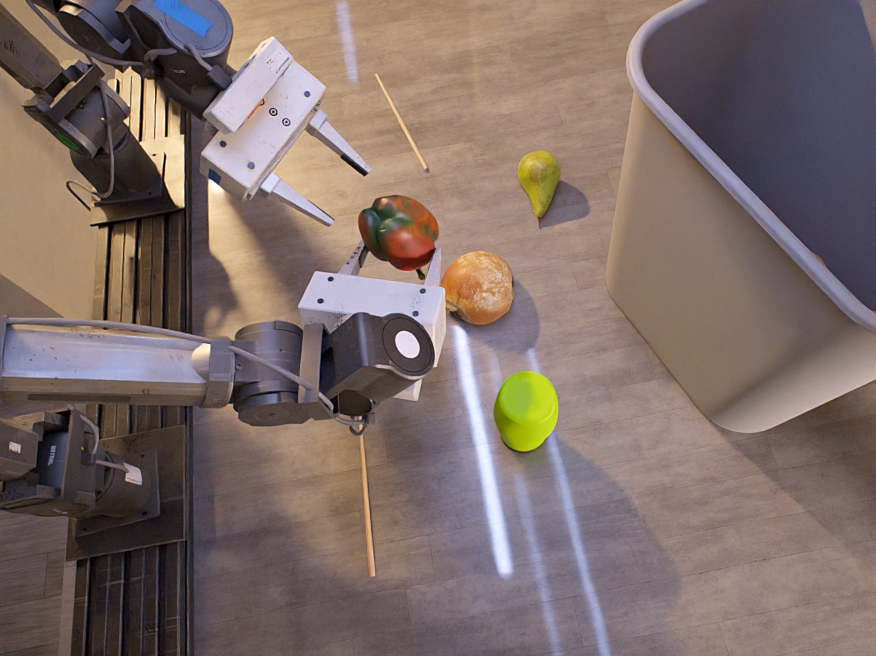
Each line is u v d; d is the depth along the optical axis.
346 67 1.065
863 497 0.745
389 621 0.721
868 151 0.640
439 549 0.749
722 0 0.570
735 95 0.705
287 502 0.782
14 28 0.725
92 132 0.804
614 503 0.759
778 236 0.461
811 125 0.684
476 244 0.913
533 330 0.854
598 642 0.701
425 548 0.751
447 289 0.838
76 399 0.438
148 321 0.848
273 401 0.482
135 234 0.906
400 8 1.113
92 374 0.430
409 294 0.600
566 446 0.789
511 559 0.740
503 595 0.725
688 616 0.706
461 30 1.083
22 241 1.357
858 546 0.724
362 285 0.609
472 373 0.835
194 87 0.580
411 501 0.773
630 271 0.750
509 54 1.055
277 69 0.558
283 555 0.757
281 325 0.510
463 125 1.001
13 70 0.740
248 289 0.905
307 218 0.948
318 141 1.005
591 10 1.084
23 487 0.574
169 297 0.861
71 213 1.570
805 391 0.581
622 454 0.781
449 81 1.039
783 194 0.764
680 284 0.655
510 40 1.067
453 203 0.943
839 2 0.592
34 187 1.437
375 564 0.747
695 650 0.692
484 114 1.007
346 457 0.800
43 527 1.589
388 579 0.739
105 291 0.872
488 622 0.715
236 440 0.817
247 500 0.786
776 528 0.737
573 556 0.738
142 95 1.018
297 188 0.971
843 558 0.720
